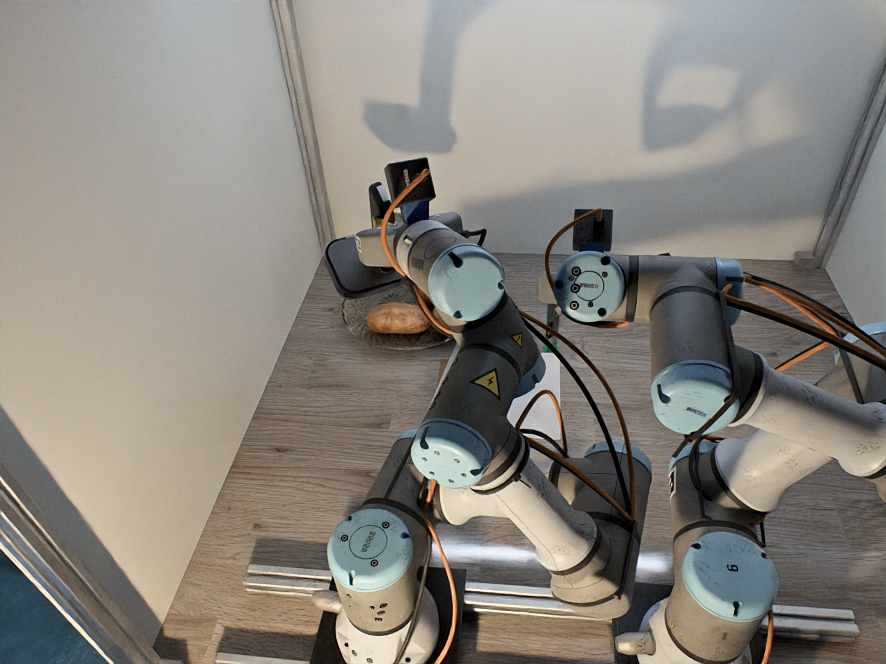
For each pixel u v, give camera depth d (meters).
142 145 0.793
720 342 0.506
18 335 0.607
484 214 1.437
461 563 0.928
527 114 1.277
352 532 0.698
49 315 0.647
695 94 1.216
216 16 0.964
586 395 0.652
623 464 0.674
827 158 1.268
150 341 0.827
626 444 0.651
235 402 1.085
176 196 0.875
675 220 1.396
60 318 0.663
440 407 0.528
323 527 0.983
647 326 1.288
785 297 0.602
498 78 1.236
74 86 0.668
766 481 0.684
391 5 1.170
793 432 0.513
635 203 1.379
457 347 1.267
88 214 0.699
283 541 0.968
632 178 1.342
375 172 1.398
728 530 0.688
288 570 0.899
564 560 0.581
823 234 1.349
